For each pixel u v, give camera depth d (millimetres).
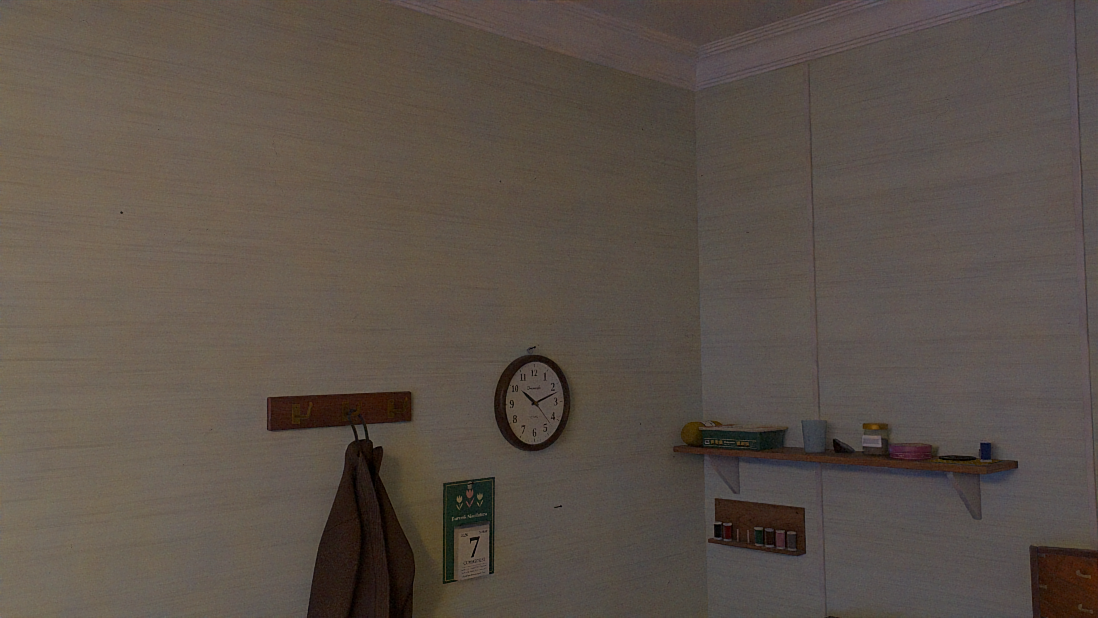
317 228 2199
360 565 2097
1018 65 2450
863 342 2733
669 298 3044
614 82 2916
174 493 1949
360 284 2270
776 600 2919
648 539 2920
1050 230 2386
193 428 1982
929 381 2595
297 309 2155
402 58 2384
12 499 1751
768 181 2971
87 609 1829
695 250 3146
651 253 2995
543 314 2668
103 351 1869
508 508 2547
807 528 2849
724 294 3080
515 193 2619
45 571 1783
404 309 2351
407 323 2355
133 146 1927
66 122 1845
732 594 3034
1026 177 2429
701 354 3140
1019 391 2430
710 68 3098
